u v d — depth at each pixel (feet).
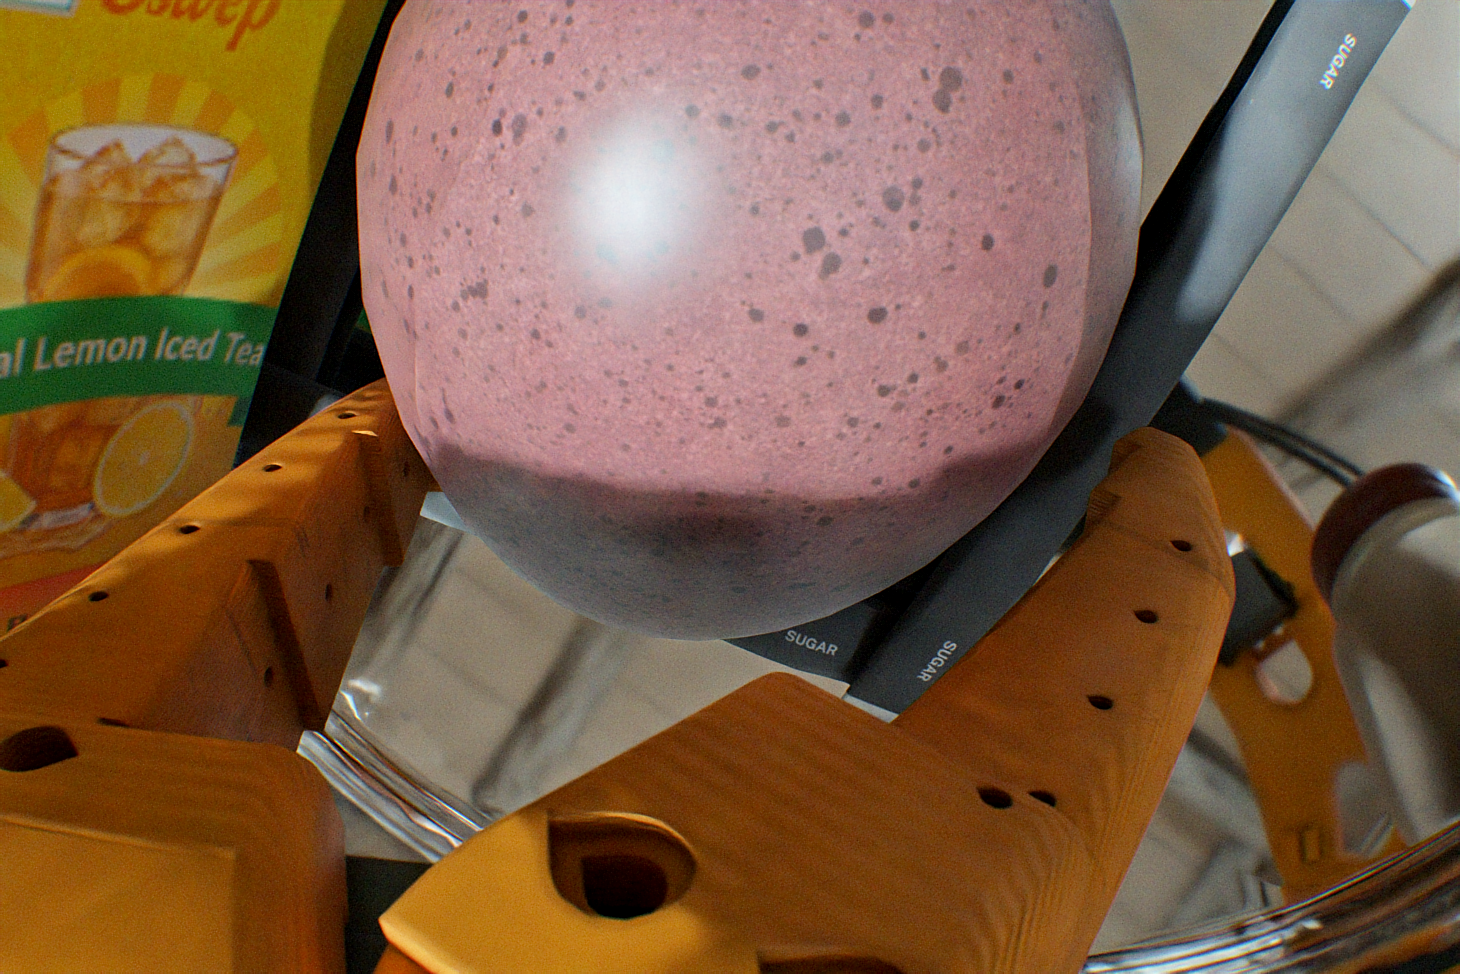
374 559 0.336
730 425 0.222
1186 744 0.438
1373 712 0.412
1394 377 0.365
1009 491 0.282
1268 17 0.332
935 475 0.241
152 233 0.317
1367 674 0.408
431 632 0.504
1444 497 0.375
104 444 0.341
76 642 0.235
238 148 0.330
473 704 0.514
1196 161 0.357
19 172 0.261
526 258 0.214
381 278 0.249
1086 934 0.197
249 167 0.339
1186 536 0.275
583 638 0.485
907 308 0.212
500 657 0.500
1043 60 0.208
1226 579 0.265
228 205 0.339
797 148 0.197
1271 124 0.324
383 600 0.504
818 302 0.208
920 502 0.248
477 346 0.230
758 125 0.196
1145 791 0.210
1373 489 0.381
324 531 0.298
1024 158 0.209
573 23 0.201
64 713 0.208
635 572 0.266
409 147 0.227
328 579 0.301
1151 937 0.477
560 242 0.211
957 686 0.227
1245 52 0.339
